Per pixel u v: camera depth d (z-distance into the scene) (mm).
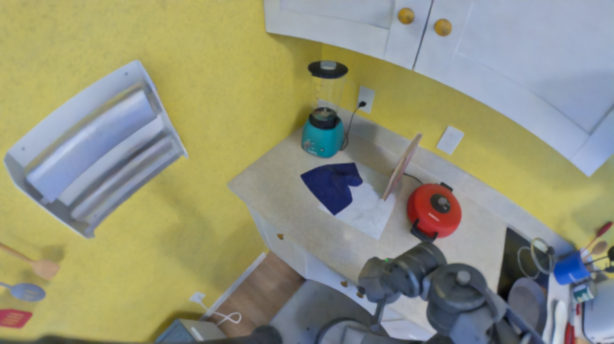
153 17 290
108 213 357
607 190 343
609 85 138
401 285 275
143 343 87
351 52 753
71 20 159
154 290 671
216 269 1020
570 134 232
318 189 785
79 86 236
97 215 377
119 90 315
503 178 657
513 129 535
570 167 434
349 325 414
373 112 885
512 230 688
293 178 818
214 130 611
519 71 254
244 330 1161
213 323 1122
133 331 622
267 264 1464
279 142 946
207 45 437
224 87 556
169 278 727
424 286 242
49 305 266
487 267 602
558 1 135
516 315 153
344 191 756
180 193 611
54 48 158
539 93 248
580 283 468
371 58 721
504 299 517
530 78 246
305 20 453
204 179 676
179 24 347
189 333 746
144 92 323
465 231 695
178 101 459
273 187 786
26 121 162
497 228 702
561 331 398
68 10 144
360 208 745
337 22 412
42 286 247
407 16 297
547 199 554
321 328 467
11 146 147
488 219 729
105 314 469
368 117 920
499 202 706
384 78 746
